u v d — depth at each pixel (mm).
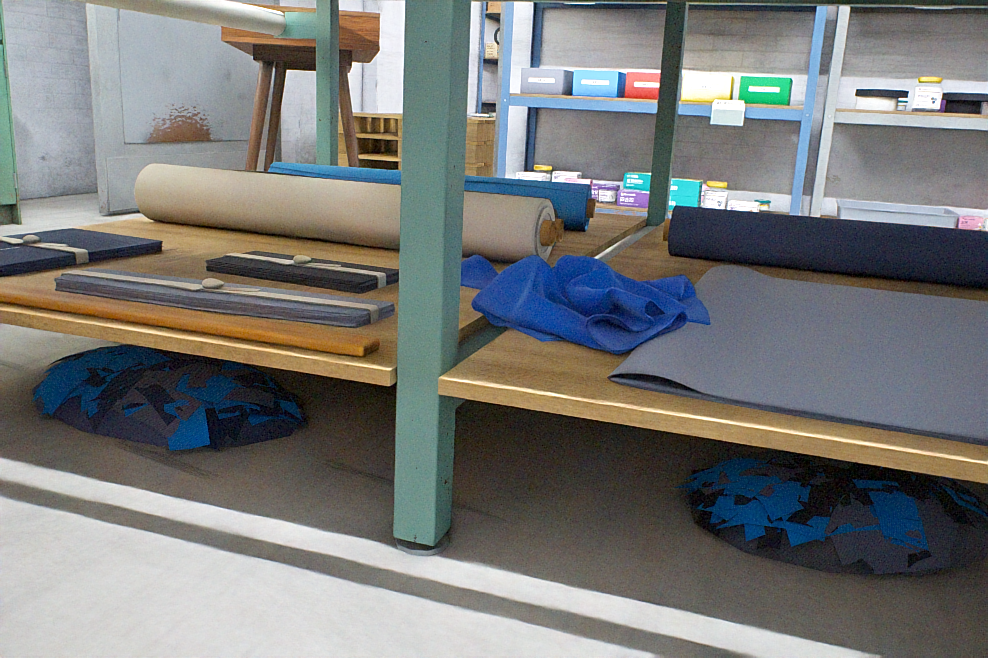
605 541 989
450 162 836
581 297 1062
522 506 1065
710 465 1222
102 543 927
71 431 1224
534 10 3745
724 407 828
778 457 1107
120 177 3315
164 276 1201
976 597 911
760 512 999
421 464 913
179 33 3536
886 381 925
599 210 3462
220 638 776
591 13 3703
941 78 3021
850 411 821
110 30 3176
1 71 2851
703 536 1013
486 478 1141
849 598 896
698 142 3676
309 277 1265
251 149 2905
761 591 901
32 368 1487
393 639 788
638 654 785
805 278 1547
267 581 871
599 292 1049
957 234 1523
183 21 3551
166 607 818
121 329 993
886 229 1560
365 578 886
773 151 3586
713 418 796
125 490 1053
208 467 1130
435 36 806
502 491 1104
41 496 1026
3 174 2908
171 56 3507
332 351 934
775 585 914
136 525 969
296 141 4676
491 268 1372
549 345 1015
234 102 3955
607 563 941
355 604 839
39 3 3609
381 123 6072
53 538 932
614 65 3719
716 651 795
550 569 922
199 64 3683
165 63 3477
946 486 1074
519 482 1134
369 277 1268
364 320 1061
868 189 3500
